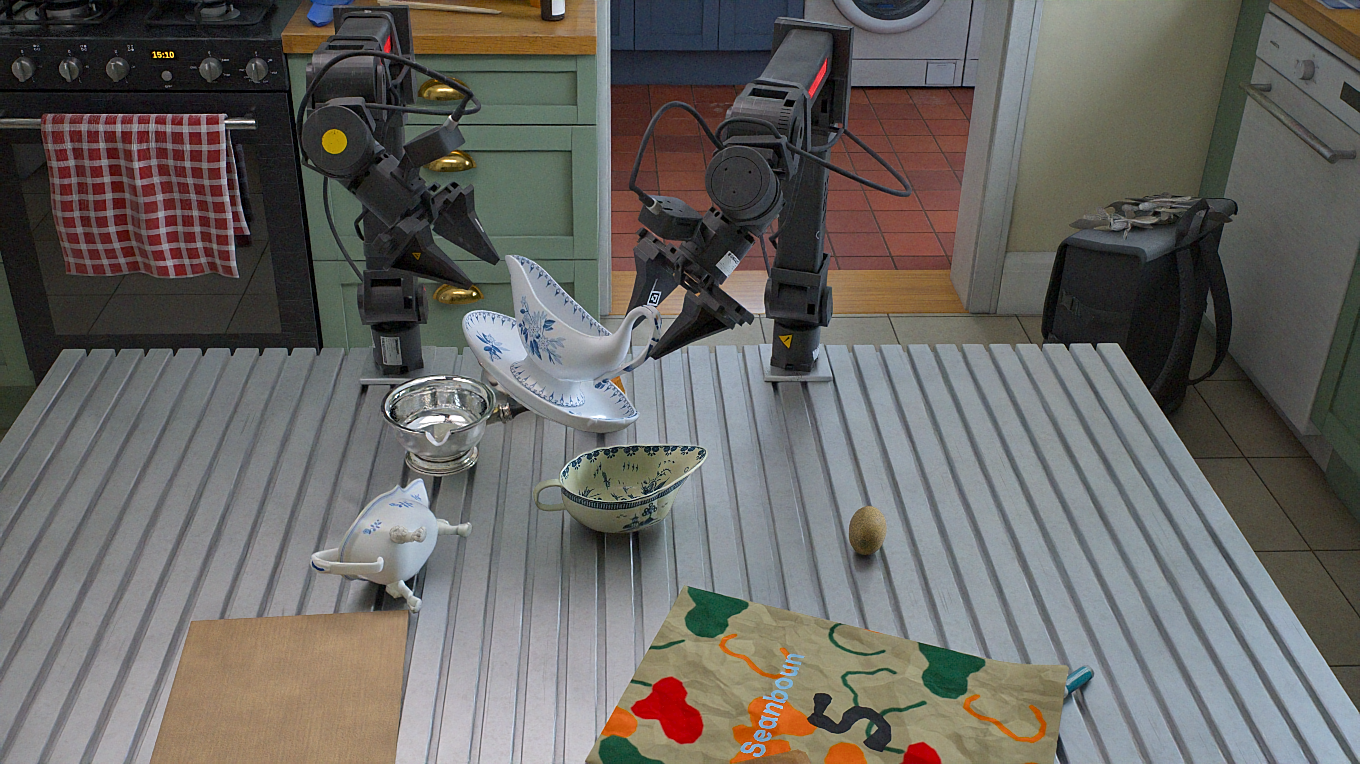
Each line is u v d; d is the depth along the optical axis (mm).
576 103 2713
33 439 1677
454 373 1834
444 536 1512
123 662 1334
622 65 5129
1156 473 1644
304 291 2852
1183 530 1548
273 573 1460
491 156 2759
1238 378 3390
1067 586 1474
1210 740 1273
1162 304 2929
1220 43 3333
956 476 1639
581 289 2908
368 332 2943
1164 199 3004
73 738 1247
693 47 5037
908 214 4197
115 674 1318
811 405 1769
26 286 2815
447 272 1412
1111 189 3510
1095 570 1497
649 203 1306
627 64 5128
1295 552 2797
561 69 2669
